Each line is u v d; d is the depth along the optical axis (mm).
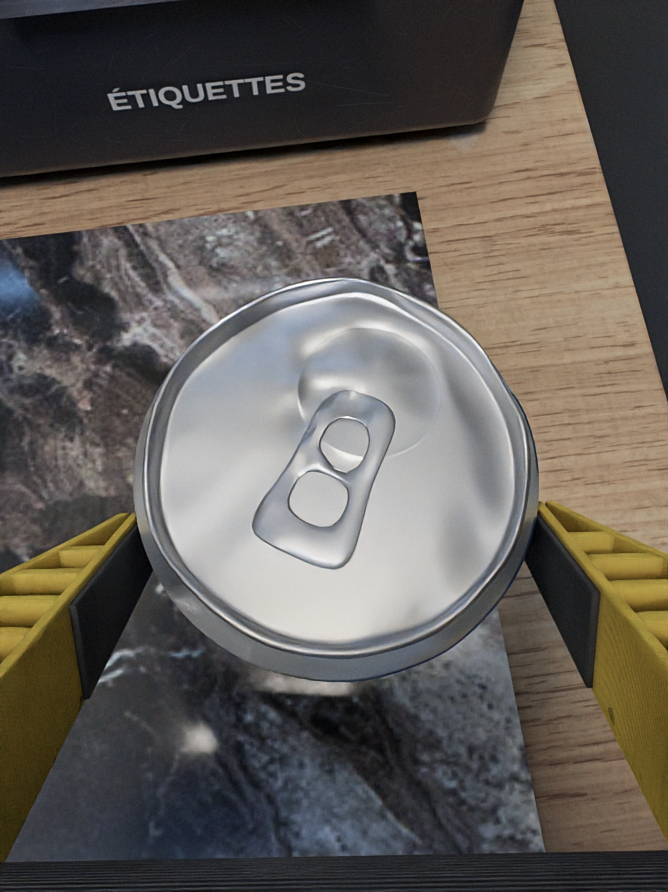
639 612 90
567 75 281
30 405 240
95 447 236
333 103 242
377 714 213
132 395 241
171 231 258
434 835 204
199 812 205
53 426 238
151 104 232
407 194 263
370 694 214
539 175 268
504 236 261
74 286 252
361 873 51
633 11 396
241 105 238
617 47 418
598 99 450
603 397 244
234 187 267
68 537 227
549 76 281
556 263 258
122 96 227
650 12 379
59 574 108
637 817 207
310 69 227
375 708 213
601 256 259
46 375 243
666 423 241
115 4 192
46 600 99
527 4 291
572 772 211
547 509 128
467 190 266
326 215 260
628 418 242
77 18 199
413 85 239
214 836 203
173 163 269
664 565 106
